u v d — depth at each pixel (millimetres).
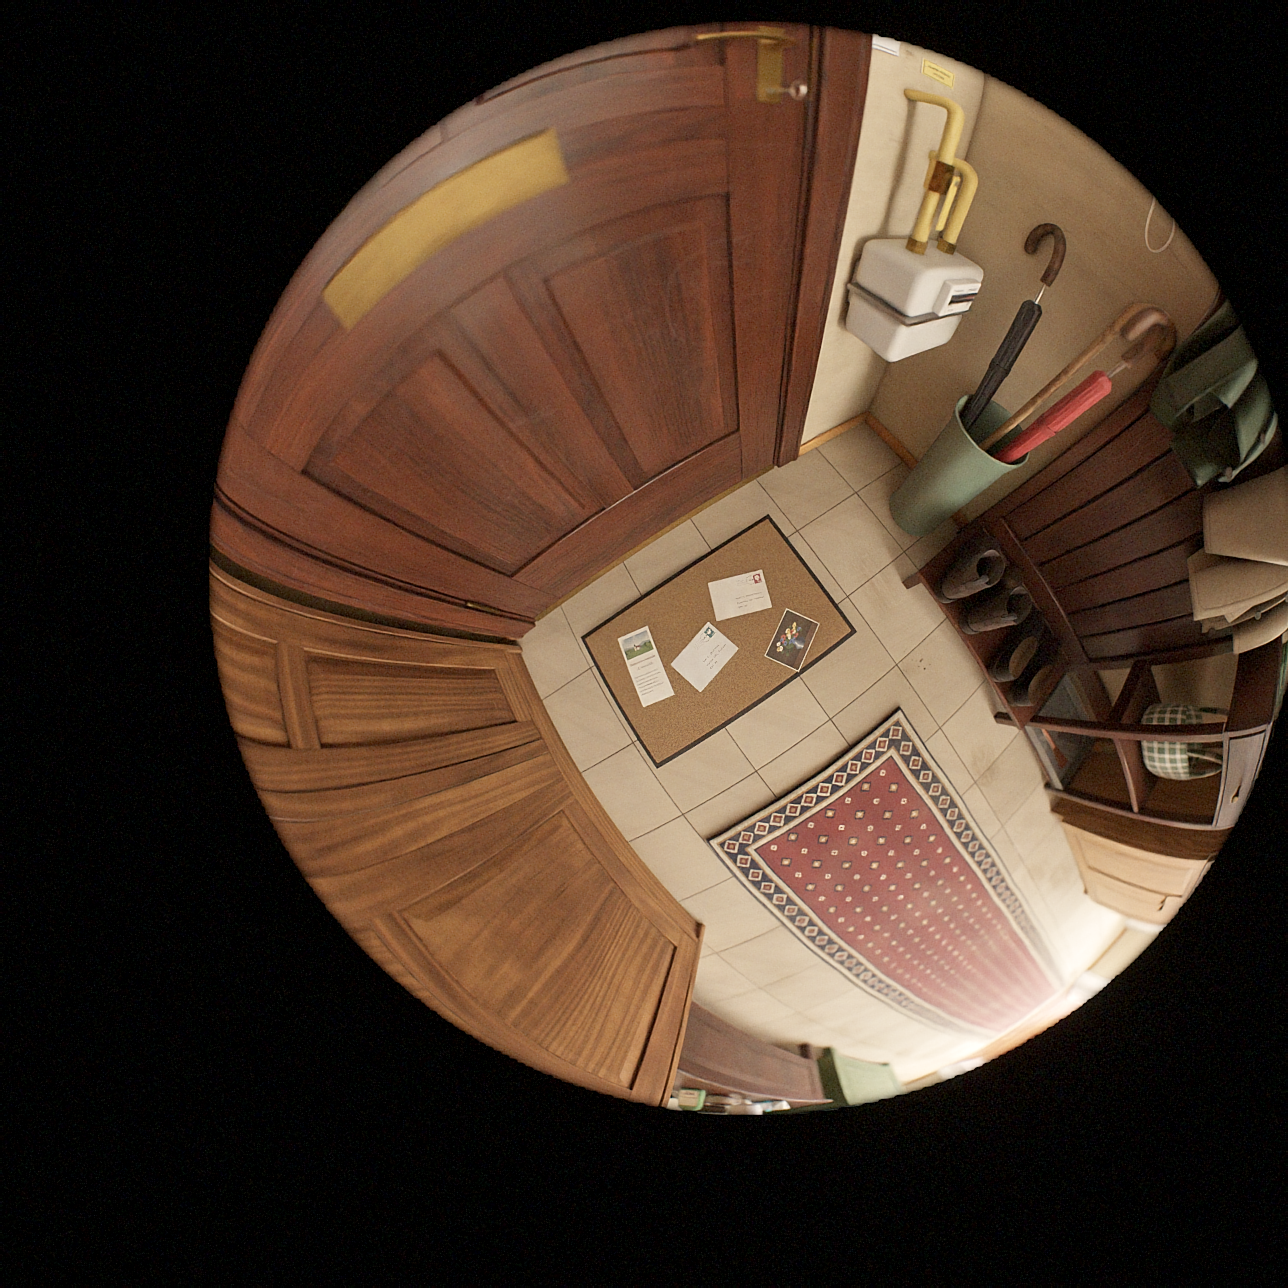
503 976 133
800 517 987
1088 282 249
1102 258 186
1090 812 526
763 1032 412
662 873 672
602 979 256
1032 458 617
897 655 865
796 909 630
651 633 871
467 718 496
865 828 713
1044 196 181
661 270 322
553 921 309
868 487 1021
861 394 942
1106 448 403
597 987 231
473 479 401
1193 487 248
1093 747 660
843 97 117
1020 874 609
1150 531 371
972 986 413
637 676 835
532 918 281
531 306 267
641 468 673
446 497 383
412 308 156
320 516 200
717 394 614
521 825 437
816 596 904
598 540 783
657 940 449
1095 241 172
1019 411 517
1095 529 511
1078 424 457
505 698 661
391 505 312
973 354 594
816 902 639
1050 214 204
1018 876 608
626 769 768
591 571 883
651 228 263
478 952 142
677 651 858
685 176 208
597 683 838
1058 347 399
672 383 521
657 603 896
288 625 156
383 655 355
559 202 170
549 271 243
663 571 935
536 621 886
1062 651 781
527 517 555
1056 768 676
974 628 715
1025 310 357
